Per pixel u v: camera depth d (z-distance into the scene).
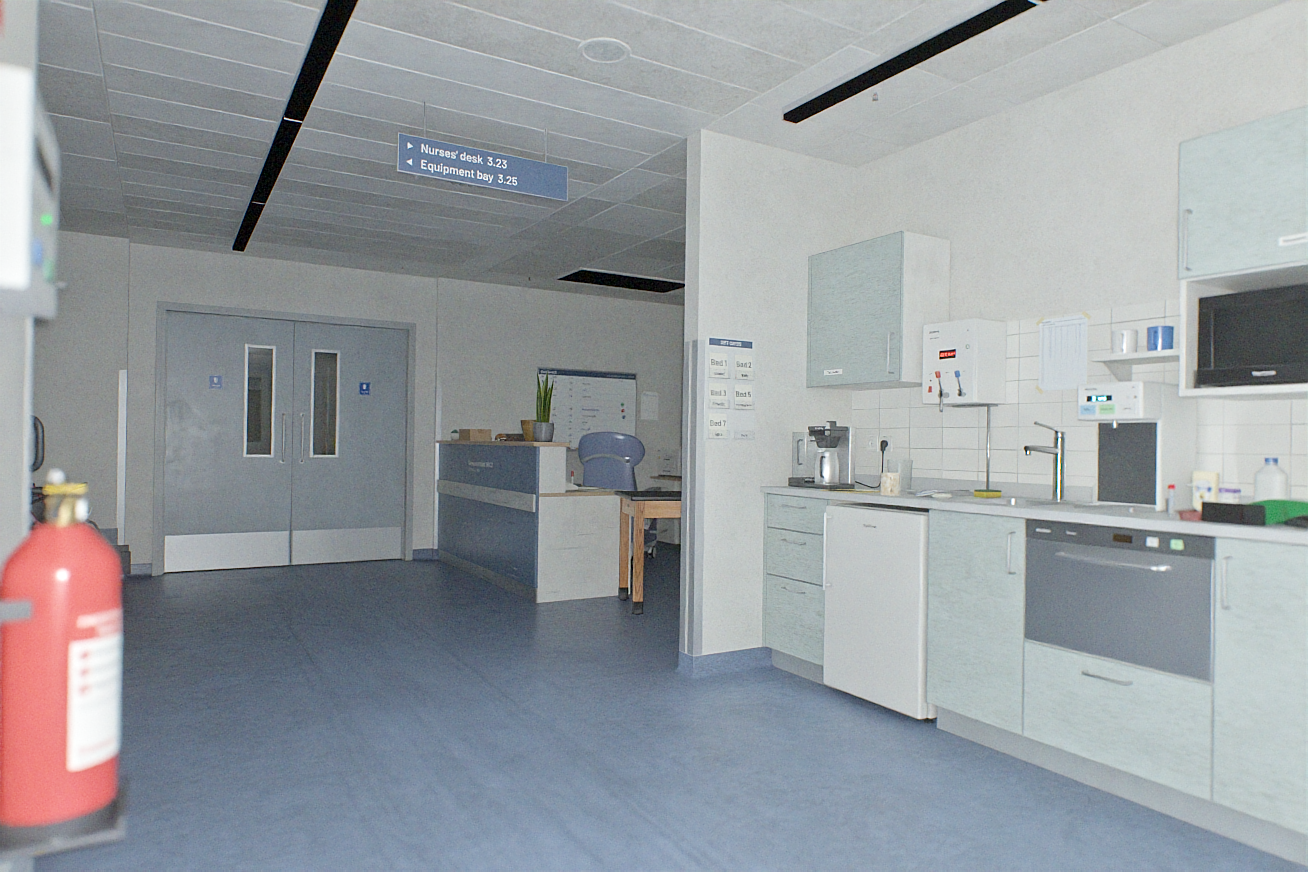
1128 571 2.556
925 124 3.809
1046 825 2.426
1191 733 2.397
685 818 2.436
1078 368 3.325
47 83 3.508
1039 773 2.813
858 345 3.930
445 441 7.331
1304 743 2.161
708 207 3.930
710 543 3.946
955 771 2.819
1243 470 2.814
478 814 2.441
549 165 3.932
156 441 6.490
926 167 4.010
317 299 7.108
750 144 4.057
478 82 3.433
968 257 3.794
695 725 3.239
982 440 3.709
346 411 7.316
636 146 4.148
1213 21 2.856
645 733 3.142
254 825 2.351
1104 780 2.679
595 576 5.869
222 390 6.814
